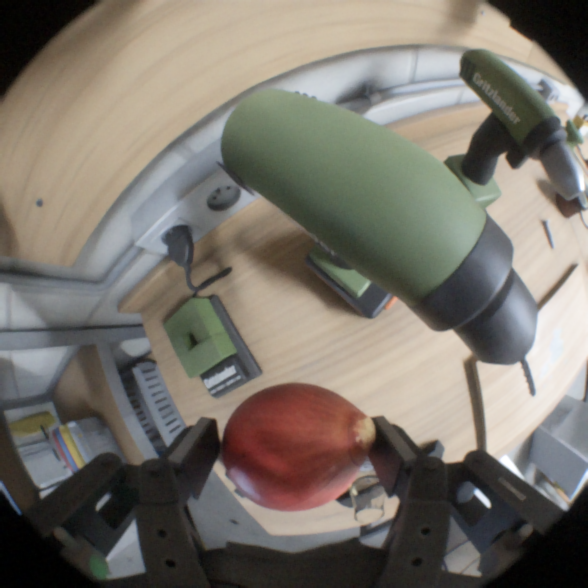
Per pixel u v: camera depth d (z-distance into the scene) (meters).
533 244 0.212
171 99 0.087
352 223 0.066
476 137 0.123
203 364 0.287
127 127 0.085
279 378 0.315
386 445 0.065
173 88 0.079
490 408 0.209
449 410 0.245
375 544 0.276
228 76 0.090
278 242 0.328
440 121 0.227
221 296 0.347
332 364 0.298
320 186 0.067
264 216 0.327
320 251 0.210
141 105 0.077
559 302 0.174
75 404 0.395
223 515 1.287
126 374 0.722
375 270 0.073
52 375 0.402
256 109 0.069
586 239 0.138
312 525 0.277
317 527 0.274
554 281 0.192
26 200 0.059
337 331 0.299
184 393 0.359
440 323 0.067
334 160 0.061
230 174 0.096
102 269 0.242
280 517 0.295
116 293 0.318
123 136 0.090
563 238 0.179
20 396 0.306
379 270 0.071
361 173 0.058
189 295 0.365
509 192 0.228
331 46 0.084
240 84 0.100
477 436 0.222
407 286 0.068
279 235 0.329
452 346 0.254
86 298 0.266
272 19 0.053
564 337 0.163
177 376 0.365
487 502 0.204
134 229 0.196
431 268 0.058
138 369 0.682
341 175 0.061
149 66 0.054
